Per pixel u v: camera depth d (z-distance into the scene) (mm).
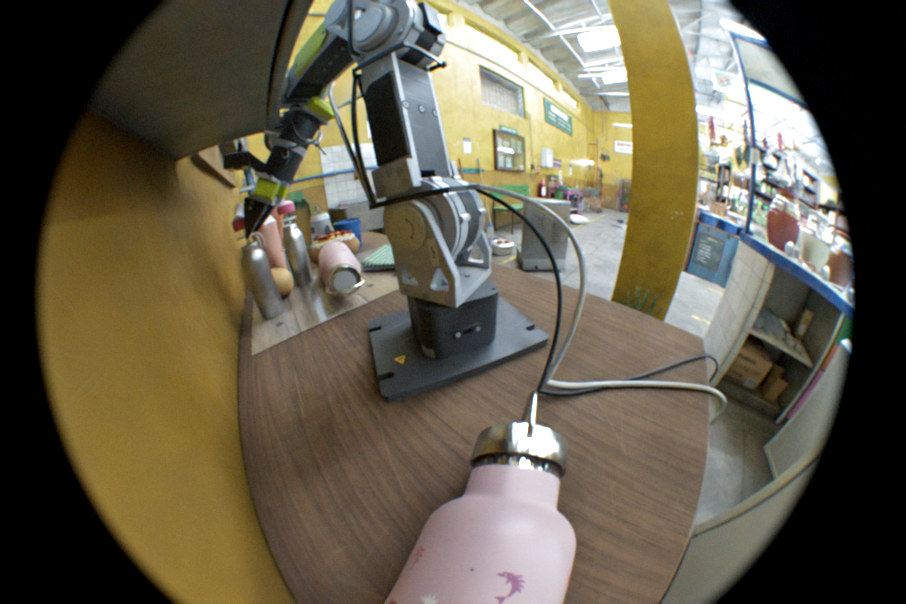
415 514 100
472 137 3004
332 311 325
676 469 78
